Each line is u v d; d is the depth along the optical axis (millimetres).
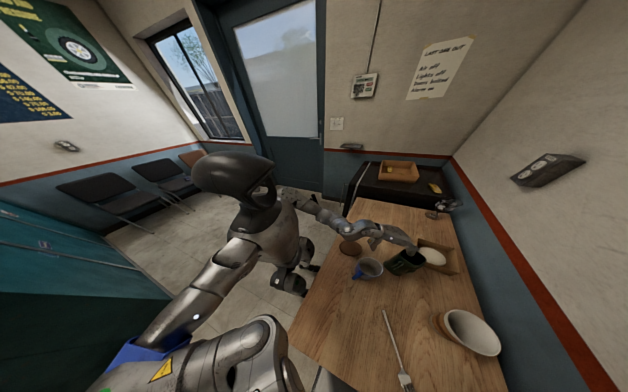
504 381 311
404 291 465
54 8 1070
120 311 718
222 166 193
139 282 990
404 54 764
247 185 198
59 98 1202
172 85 1643
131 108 1537
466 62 707
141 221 1886
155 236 1640
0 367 483
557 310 293
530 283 350
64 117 1247
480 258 502
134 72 1472
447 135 954
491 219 522
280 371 125
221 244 1486
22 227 918
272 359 133
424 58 747
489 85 732
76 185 1360
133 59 1440
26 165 1185
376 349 362
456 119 877
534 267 355
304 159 1823
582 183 333
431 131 971
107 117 1431
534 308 326
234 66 1269
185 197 2306
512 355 330
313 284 500
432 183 872
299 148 1704
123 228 1790
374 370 334
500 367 341
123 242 1592
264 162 221
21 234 834
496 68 686
